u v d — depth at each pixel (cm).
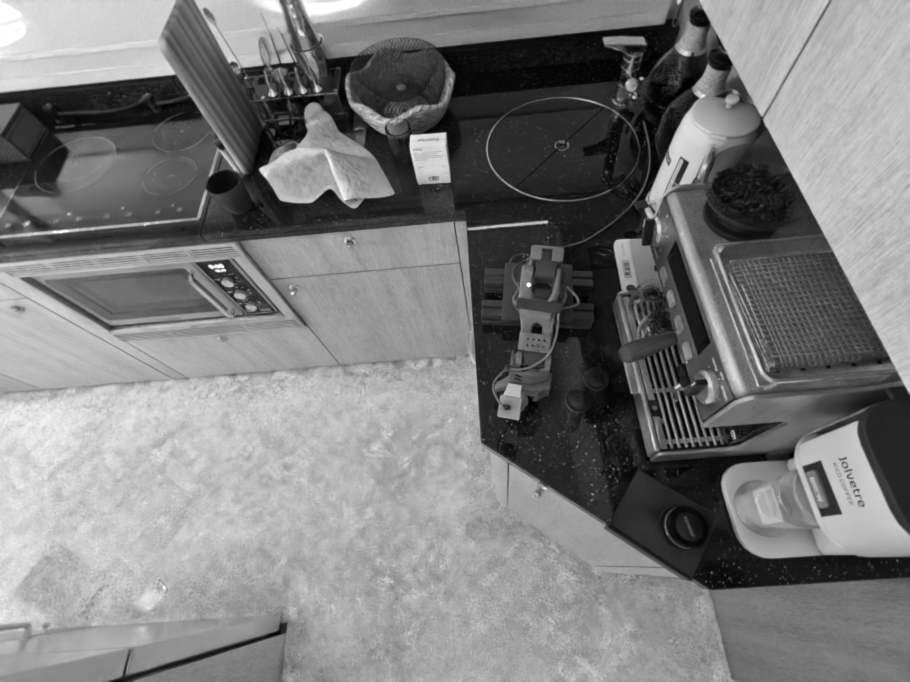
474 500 164.9
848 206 36.2
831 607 91.8
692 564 71.4
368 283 136.5
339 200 113.3
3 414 193.0
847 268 36.8
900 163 31.5
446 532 160.5
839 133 36.5
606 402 84.9
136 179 121.1
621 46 108.5
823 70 37.6
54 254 114.5
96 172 123.4
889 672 78.9
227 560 161.0
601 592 149.0
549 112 123.3
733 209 56.1
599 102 123.8
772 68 43.8
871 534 46.2
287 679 143.1
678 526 70.9
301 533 163.3
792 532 71.3
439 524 161.9
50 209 117.9
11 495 177.0
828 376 46.7
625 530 74.3
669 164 91.0
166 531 167.0
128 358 171.4
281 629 146.4
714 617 143.1
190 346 165.8
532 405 85.6
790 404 51.4
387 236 117.9
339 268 129.0
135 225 113.7
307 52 115.3
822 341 49.9
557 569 152.9
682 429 75.5
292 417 184.1
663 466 79.0
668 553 72.3
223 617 152.5
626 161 113.0
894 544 44.5
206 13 112.8
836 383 49.3
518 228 105.4
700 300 56.3
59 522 171.0
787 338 50.2
